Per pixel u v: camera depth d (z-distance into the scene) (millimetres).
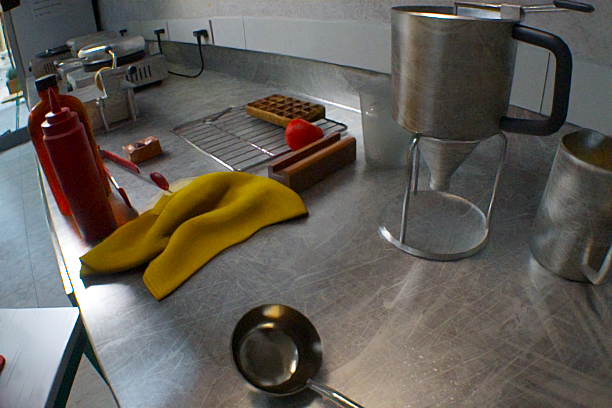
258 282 395
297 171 525
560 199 338
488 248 413
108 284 399
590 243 322
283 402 276
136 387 287
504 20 274
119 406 272
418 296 362
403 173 574
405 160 611
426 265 399
